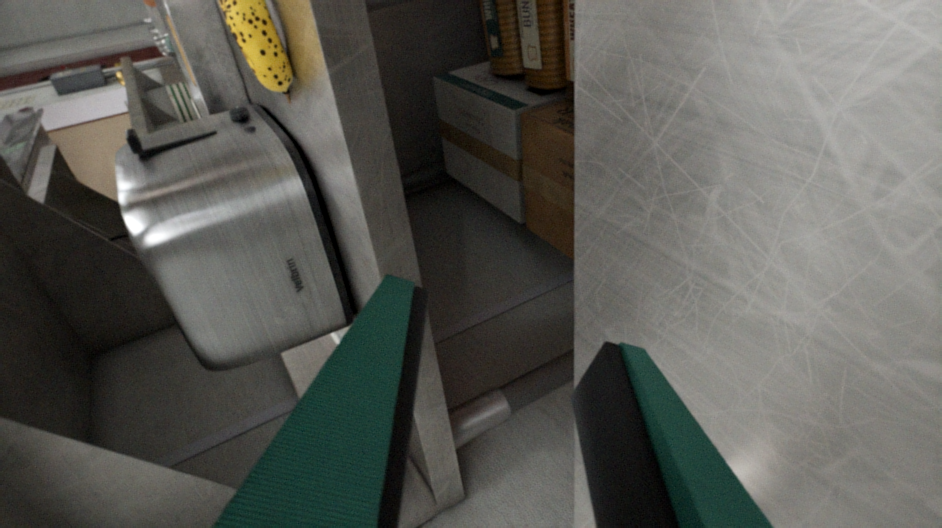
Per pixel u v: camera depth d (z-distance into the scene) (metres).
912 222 0.115
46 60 3.902
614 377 0.061
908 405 0.131
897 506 0.144
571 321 1.025
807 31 0.119
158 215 0.543
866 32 0.110
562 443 0.808
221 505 0.711
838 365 0.144
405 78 1.366
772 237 0.146
